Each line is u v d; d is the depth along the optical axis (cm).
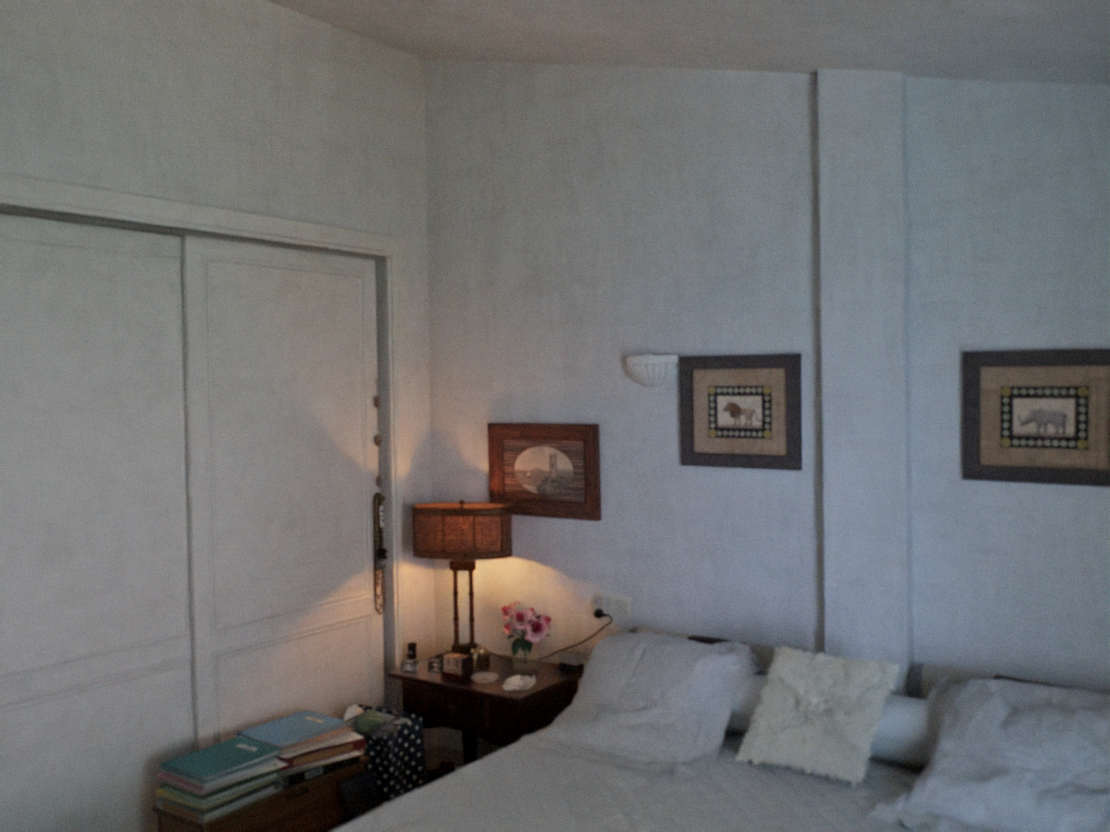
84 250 340.4
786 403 369.0
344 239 426.9
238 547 387.8
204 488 375.4
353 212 433.3
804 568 369.5
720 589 389.2
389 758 389.2
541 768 320.0
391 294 451.1
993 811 265.8
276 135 399.5
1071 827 256.5
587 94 418.3
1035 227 321.9
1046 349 321.0
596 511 417.3
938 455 341.2
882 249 342.8
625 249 409.7
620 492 414.1
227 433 383.9
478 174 452.6
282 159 401.9
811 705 312.6
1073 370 315.1
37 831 326.8
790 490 371.9
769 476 376.5
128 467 354.3
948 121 336.4
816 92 362.2
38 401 328.1
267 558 399.1
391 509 452.5
